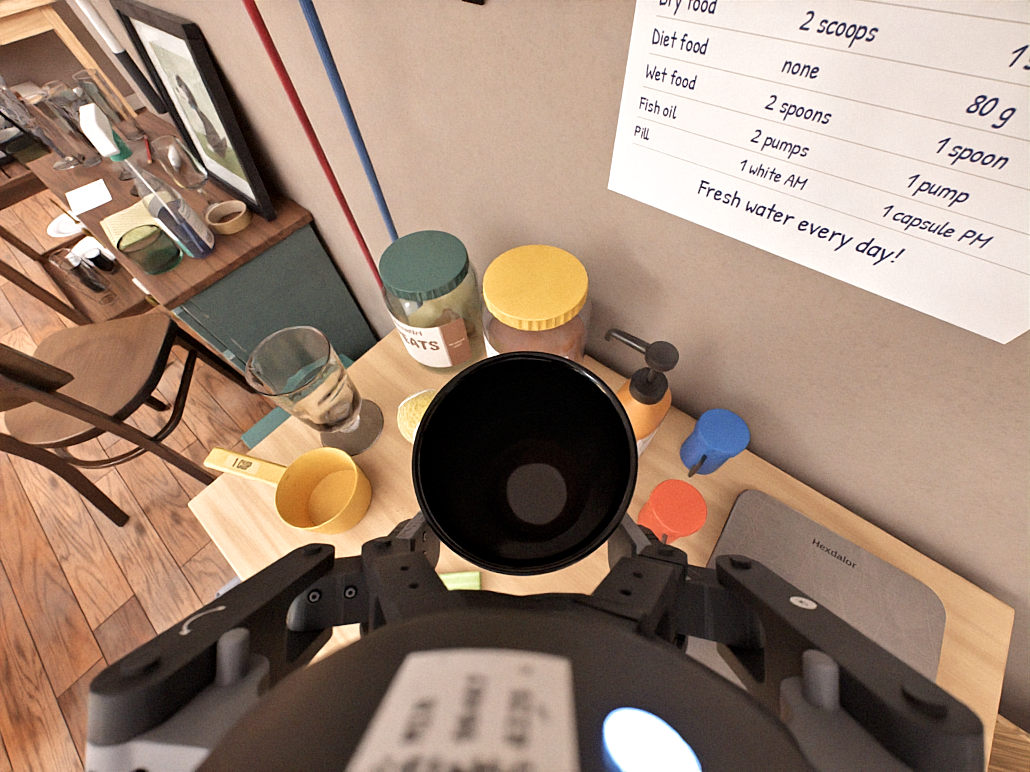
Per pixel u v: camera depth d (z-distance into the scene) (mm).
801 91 225
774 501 386
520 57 323
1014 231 208
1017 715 488
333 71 396
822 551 360
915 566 375
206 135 872
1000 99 182
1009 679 452
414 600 74
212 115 792
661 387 349
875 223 244
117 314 1482
